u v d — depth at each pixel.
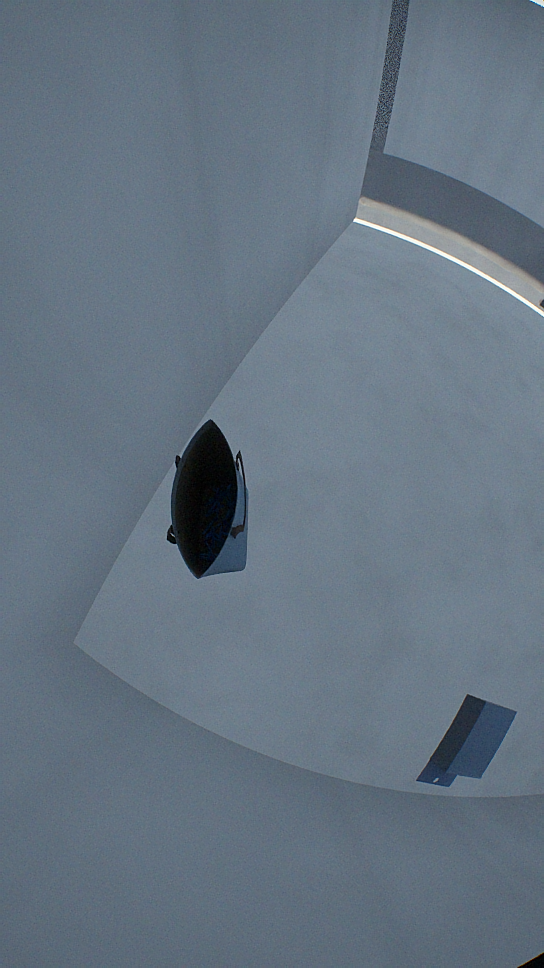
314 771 0.795
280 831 0.422
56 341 0.473
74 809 0.275
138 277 0.577
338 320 1.526
